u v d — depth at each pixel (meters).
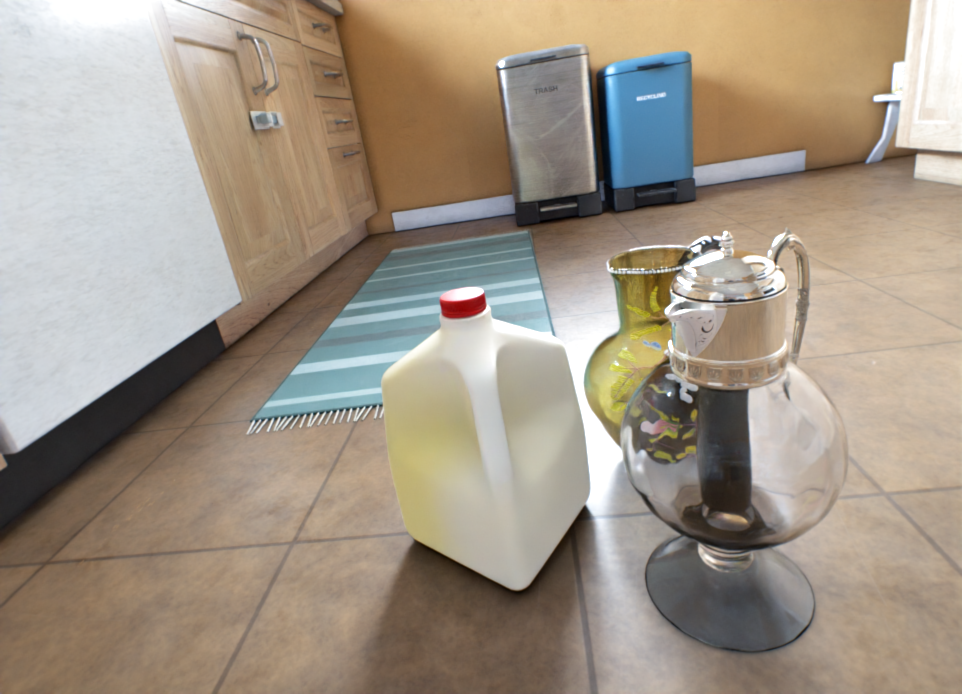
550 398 0.529
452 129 2.320
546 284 1.367
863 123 2.214
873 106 2.189
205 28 1.230
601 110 2.115
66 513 0.738
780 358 0.362
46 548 0.672
